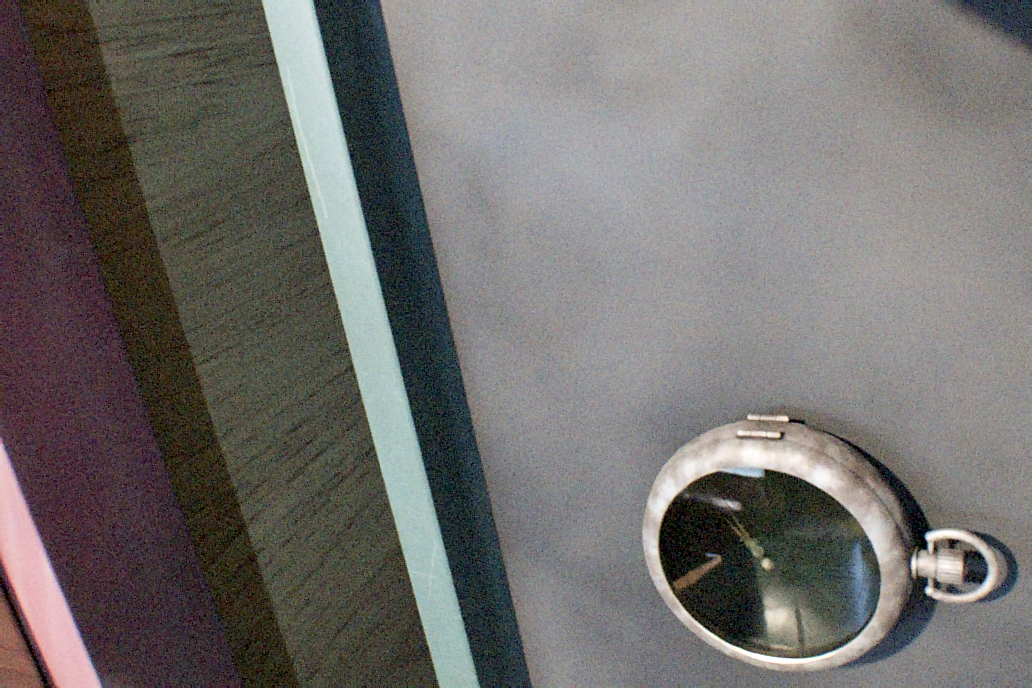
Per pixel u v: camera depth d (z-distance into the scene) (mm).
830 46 139
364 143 175
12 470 170
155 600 198
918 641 168
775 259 155
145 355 208
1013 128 131
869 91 138
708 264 161
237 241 233
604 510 191
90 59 195
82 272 183
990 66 129
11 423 170
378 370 186
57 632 185
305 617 253
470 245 183
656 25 150
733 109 149
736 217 156
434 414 195
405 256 187
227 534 229
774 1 140
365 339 185
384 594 284
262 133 241
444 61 171
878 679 175
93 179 196
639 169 161
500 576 214
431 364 194
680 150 156
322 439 261
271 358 244
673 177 158
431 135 178
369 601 278
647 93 155
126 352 193
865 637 156
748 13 142
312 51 165
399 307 185
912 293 146
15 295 171
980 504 153
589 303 175
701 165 155
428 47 171
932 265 143
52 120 177
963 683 167
